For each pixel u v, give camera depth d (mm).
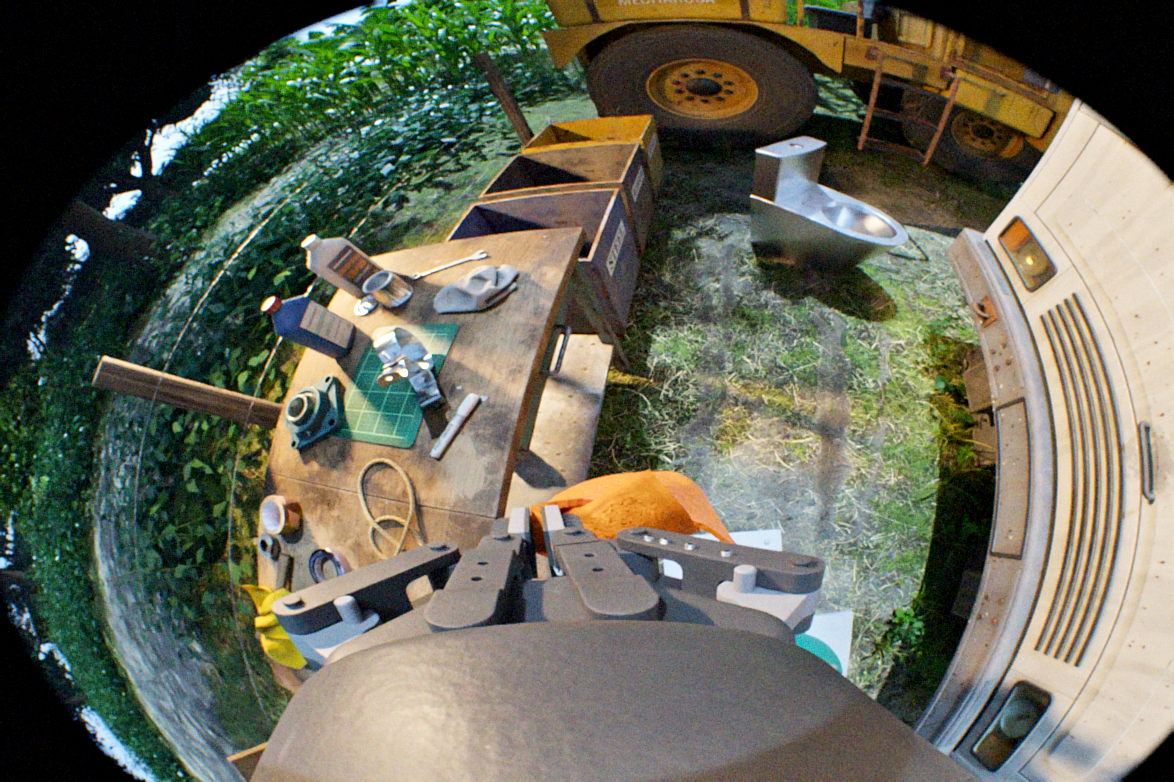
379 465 630
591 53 922
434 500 600
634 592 66
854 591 1224
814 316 1441
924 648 1012
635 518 175
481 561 86
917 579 1189
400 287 666
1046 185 335
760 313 1475
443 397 634
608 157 1192
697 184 1690
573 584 75
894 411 1325
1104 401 449
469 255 704
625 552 112
